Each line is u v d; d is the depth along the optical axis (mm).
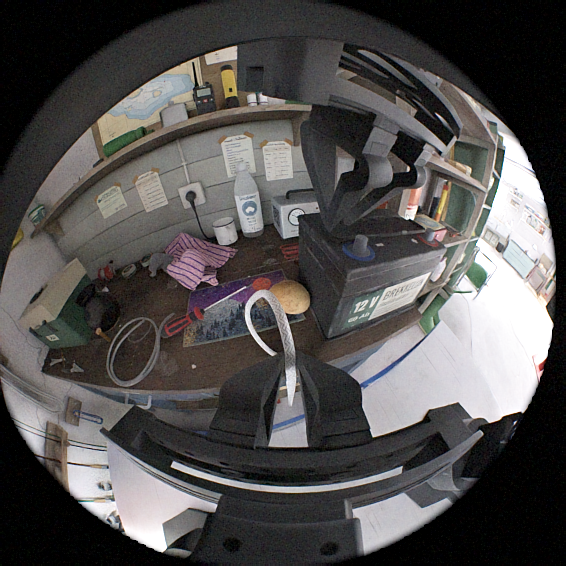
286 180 549
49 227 284
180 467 141
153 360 276
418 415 151
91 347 295
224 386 62
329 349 264
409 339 958
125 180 390
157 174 422
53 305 199
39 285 279
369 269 162
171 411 808
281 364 111
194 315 323
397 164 239
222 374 254
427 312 915
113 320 338
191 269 433
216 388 237
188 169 447
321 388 57
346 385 56
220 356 280
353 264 167
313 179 88
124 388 223
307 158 76
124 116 230
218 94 289
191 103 289
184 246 514
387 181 52
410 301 261
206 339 306
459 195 524
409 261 169
